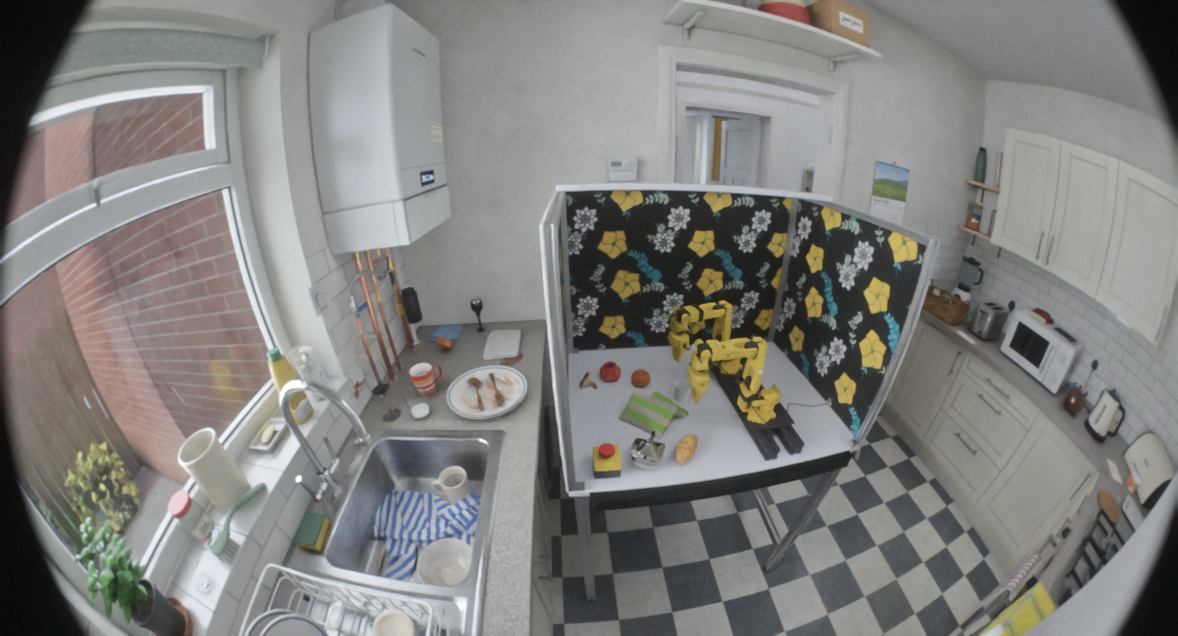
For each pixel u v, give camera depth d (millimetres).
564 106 1204
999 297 1389
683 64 1154
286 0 423
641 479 848
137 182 256
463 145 1228
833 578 1174
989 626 296
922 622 797
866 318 866
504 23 1021
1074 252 659
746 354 857
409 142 850
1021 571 383
